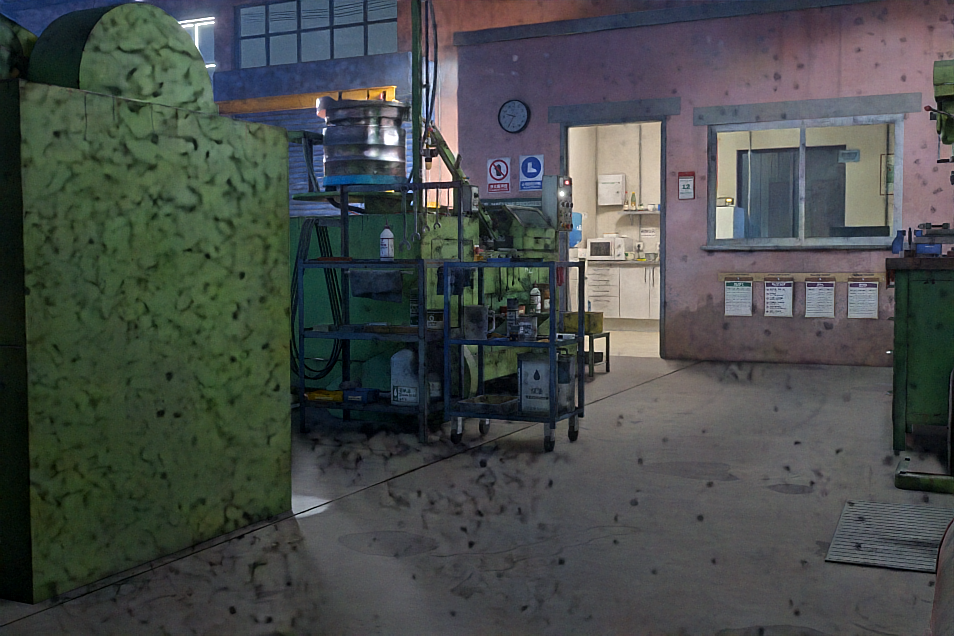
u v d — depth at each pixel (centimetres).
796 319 829.7
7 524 257.9
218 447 316.7
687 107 859.7
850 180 813.4
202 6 1518.8
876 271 801.6
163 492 295.6
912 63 783.1
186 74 322.6
